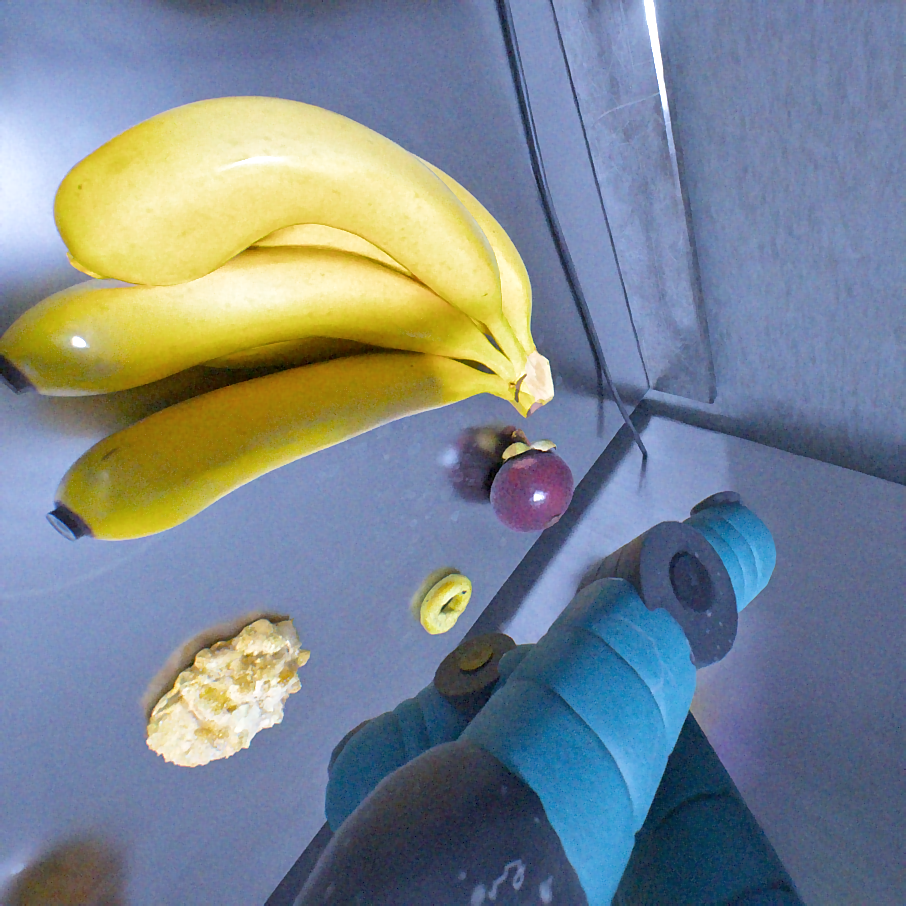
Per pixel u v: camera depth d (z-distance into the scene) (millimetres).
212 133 110
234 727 182
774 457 407
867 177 286
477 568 316
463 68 257
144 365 122
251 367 174
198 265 122
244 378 190
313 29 194
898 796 219
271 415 150
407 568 268
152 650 176
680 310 404
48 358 109
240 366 169
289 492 210
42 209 141
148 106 157
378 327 175
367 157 134
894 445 394
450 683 60
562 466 305
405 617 271
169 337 125
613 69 308
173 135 109
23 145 136
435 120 247
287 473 208
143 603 172
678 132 322
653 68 293
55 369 110
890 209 289
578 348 381
